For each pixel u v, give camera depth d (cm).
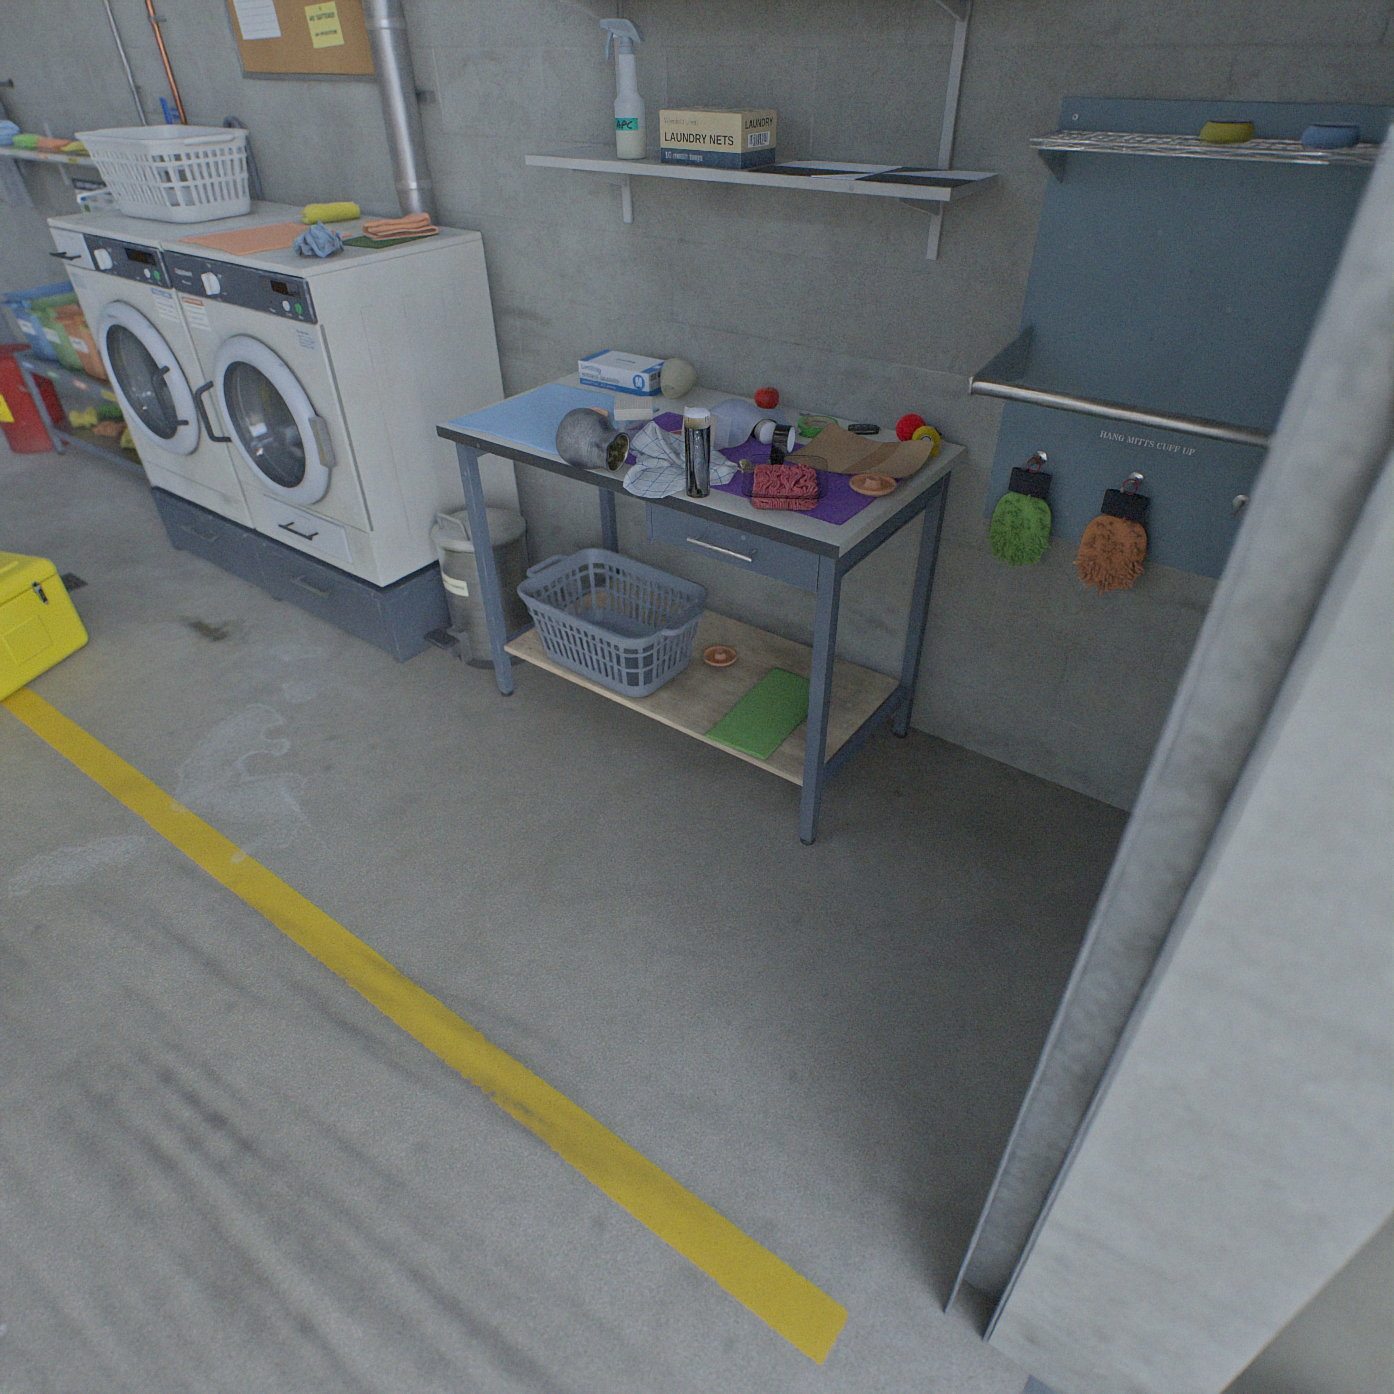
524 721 271.0
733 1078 178.4
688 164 198.3
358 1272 151.5
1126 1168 103.3
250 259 237.6
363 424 255.4
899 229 199.3
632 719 271.1
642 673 241.9
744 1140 168.5
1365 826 68.6
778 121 203.6
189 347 279.3
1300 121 150.4
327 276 232.1
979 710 249.2
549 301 270.0
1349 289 58.6
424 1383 138.9
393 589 283.6
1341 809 69.1
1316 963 76.6
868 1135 168.9
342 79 273.3
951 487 221.8
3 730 270.9
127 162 275.4
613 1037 186.0
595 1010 191.2
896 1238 154.6
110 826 237.5
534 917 211.3
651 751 259.1
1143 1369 120.7
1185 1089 92.2
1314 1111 84.1
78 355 391.5
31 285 479.8
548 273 265.0
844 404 228.2
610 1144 168.2
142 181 277.2
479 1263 152.3
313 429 253.7
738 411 219.8
